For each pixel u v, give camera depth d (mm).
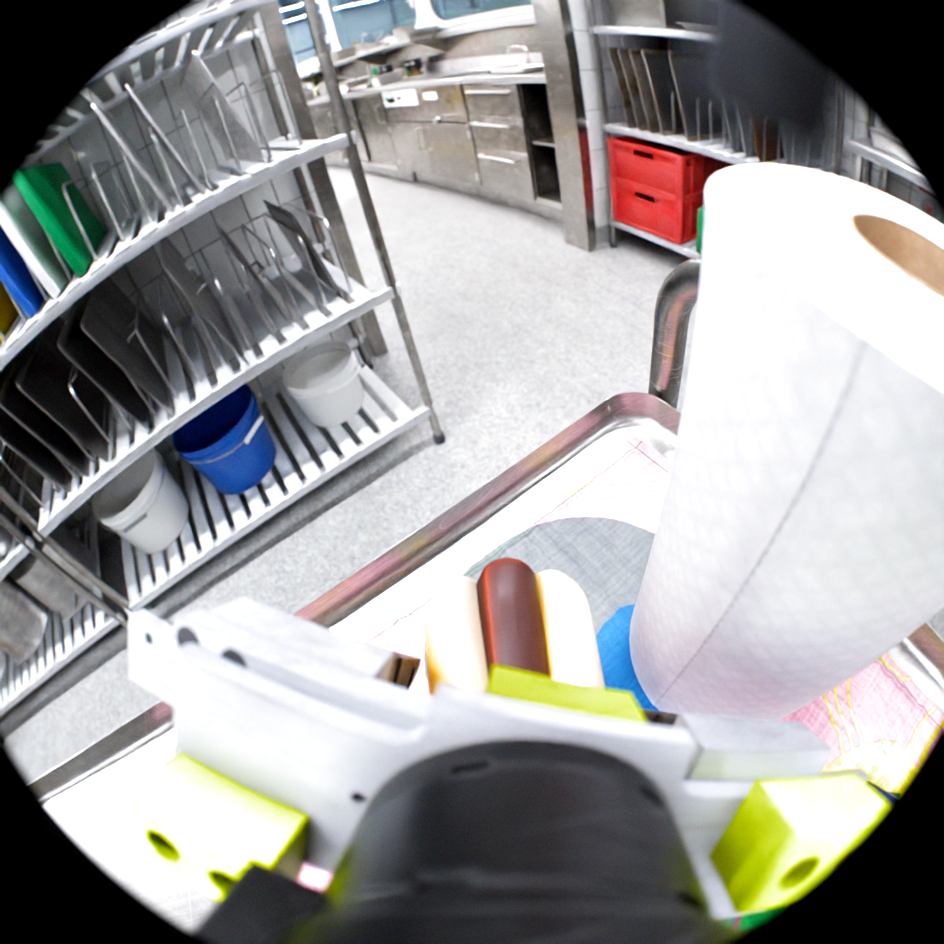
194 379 1027
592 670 154
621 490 318
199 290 997
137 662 96
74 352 754
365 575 292
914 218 82
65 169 731
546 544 303
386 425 1383
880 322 53
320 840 70
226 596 1294
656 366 318
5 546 782
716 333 94
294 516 1443
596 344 1706
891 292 58
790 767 80
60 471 875
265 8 793
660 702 215
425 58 3006
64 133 668
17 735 983
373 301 1097
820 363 63
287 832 63
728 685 149
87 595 1011
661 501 307
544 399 1569
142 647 96
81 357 778
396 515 1380
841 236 72
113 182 904
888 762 155
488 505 325
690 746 64
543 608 175
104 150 819
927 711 161
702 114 1388
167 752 241
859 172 855
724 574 120
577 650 157
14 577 947
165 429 951
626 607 267
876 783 150
